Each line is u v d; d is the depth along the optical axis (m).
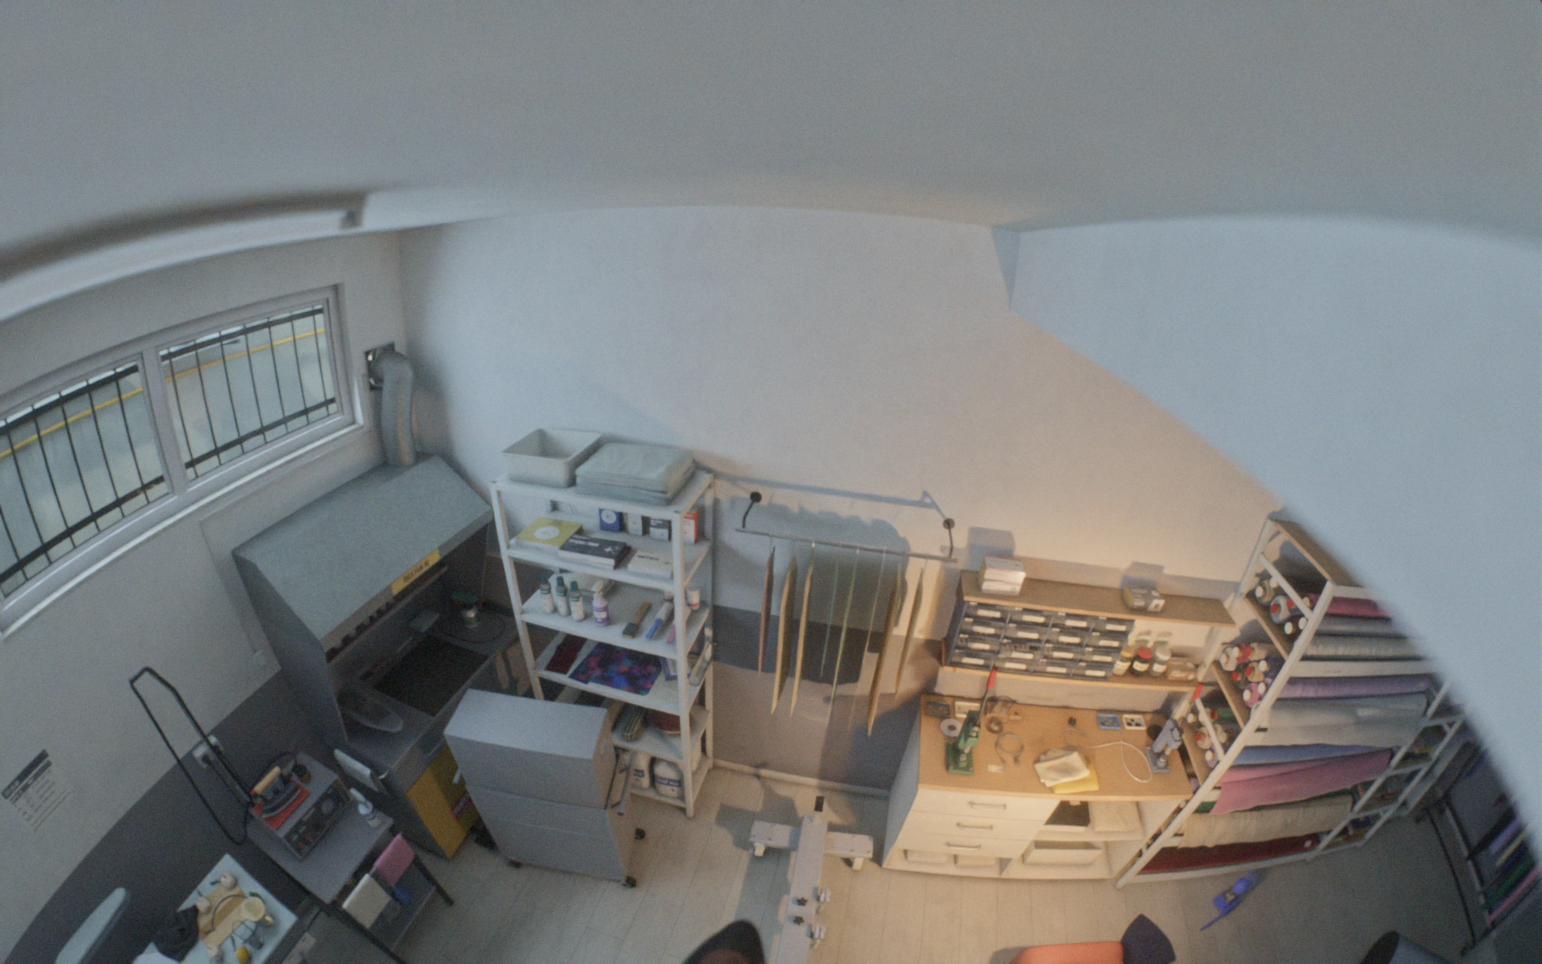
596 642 2.711
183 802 1.187
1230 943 1.510
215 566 1.493
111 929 0.528
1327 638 1.363
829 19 0.218
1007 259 1.685
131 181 0.229
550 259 2.073
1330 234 0.288
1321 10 0.066
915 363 1.909
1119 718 2.201
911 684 2.464
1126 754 1.994
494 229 2.072
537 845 2.137
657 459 2.095
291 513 1.867
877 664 2.319
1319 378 0.330
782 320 1.965
